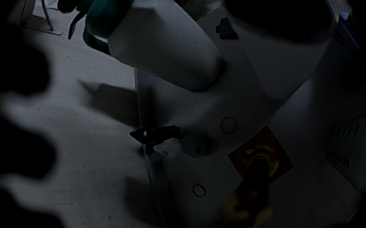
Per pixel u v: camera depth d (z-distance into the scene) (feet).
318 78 0.398
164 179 0.971
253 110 0.655
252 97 0.665
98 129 0.786
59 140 0.522
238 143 0.686
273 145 0.535
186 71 0.641
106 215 0.544
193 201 0.802
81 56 0.809
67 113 0.622
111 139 0.843
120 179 0.763
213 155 0.773
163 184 0.939
